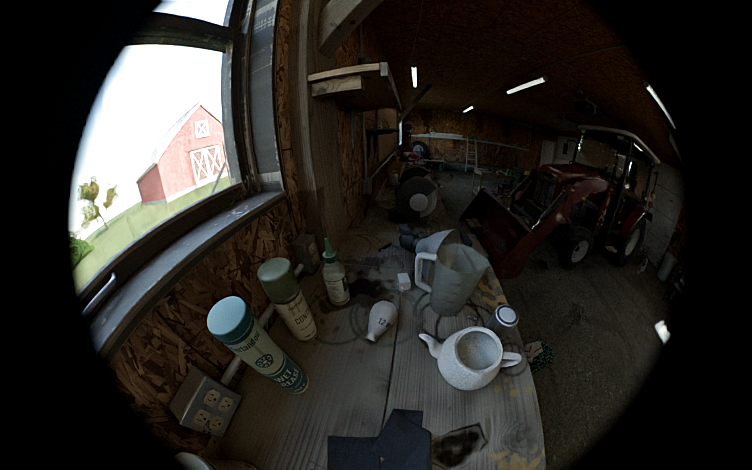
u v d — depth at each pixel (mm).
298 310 294
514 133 5958
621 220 1079
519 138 5994
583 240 1320
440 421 181
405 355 313
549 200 1685
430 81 2860
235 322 133
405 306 432
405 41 1382
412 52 1652
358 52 822
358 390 247
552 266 1689
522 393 181
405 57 1837
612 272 1214
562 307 1134
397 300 451
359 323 390
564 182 1402
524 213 1941
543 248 2055
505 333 291
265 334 177
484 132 6290
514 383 207
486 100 3613
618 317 653
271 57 259
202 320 182
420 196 928
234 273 273
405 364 295
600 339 625
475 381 199
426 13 820
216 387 134
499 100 3299
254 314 315
